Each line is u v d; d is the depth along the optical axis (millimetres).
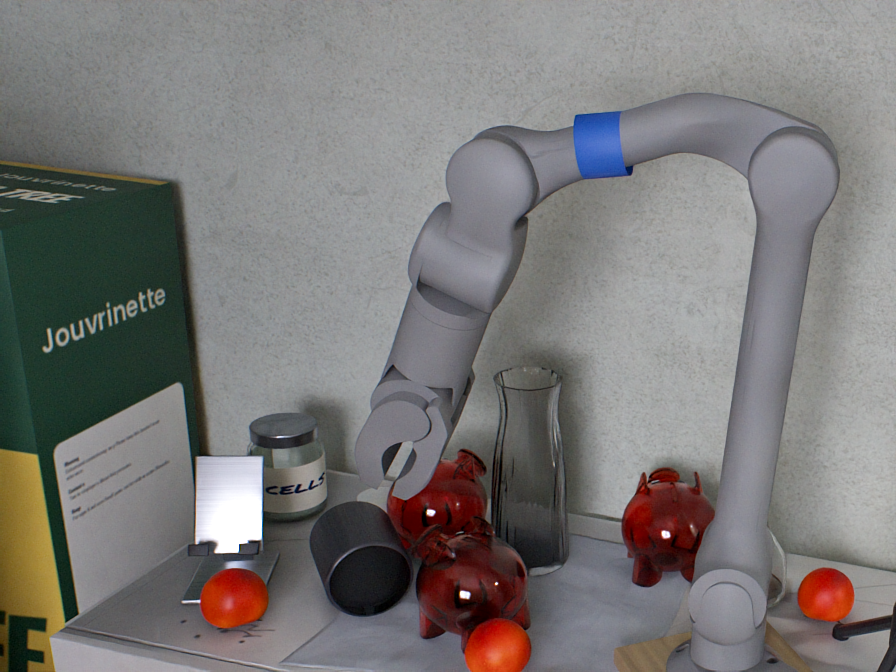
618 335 1317
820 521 1348
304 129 1306
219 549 1176
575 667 1109
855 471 1318
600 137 894
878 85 1170
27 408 1173
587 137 895
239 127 1320
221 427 1465
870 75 1168
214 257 1384
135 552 1356
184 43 1299
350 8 1248
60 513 1232
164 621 1117
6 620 1273
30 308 1155
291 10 1262
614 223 1273
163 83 1320
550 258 1302
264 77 1294
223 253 1380
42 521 1219
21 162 1391
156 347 1343
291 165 1324
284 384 1425
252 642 1099
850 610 1217
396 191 1310
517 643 1065
